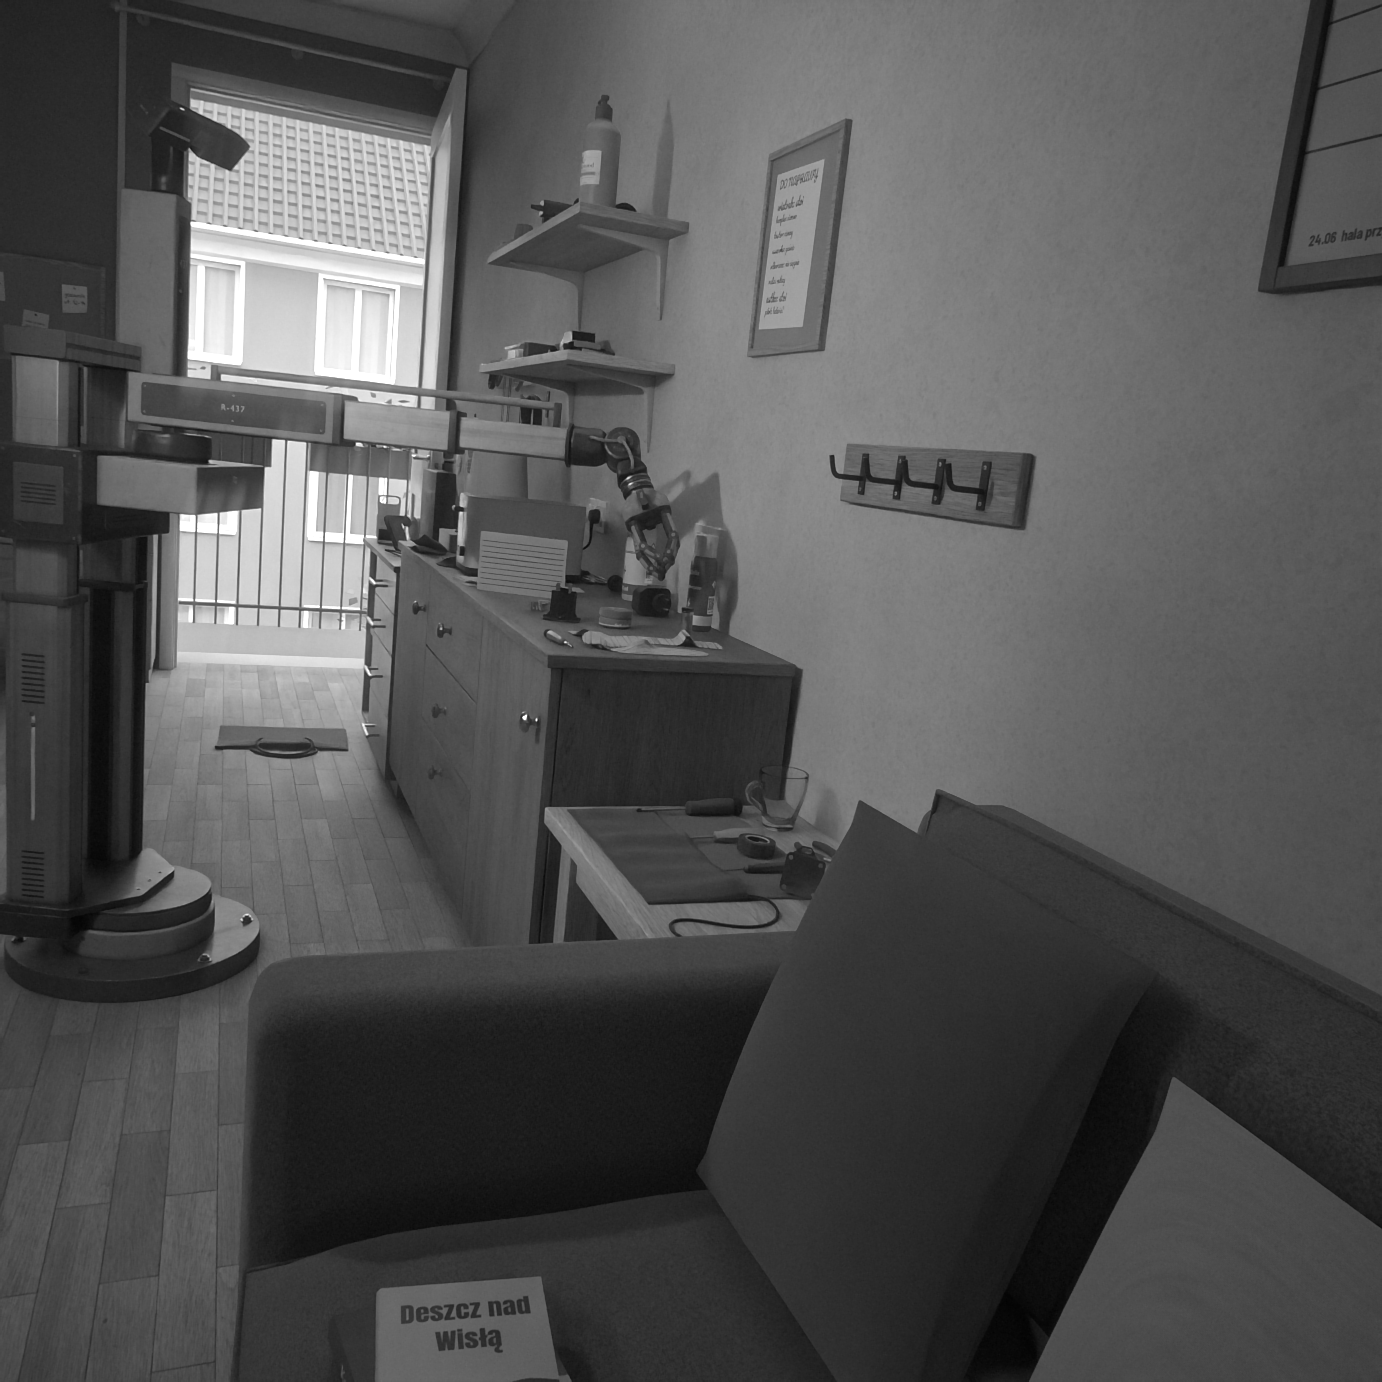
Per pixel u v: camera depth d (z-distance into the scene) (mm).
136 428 2415
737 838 1808
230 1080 2050
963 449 1586
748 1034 1225
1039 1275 940
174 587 5127
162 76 4718
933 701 1665
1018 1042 839
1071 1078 818
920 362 1721
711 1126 1233
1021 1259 961
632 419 2935
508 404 2263
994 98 1572
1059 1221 926
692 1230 1089
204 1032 2199
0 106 4549
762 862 1735
